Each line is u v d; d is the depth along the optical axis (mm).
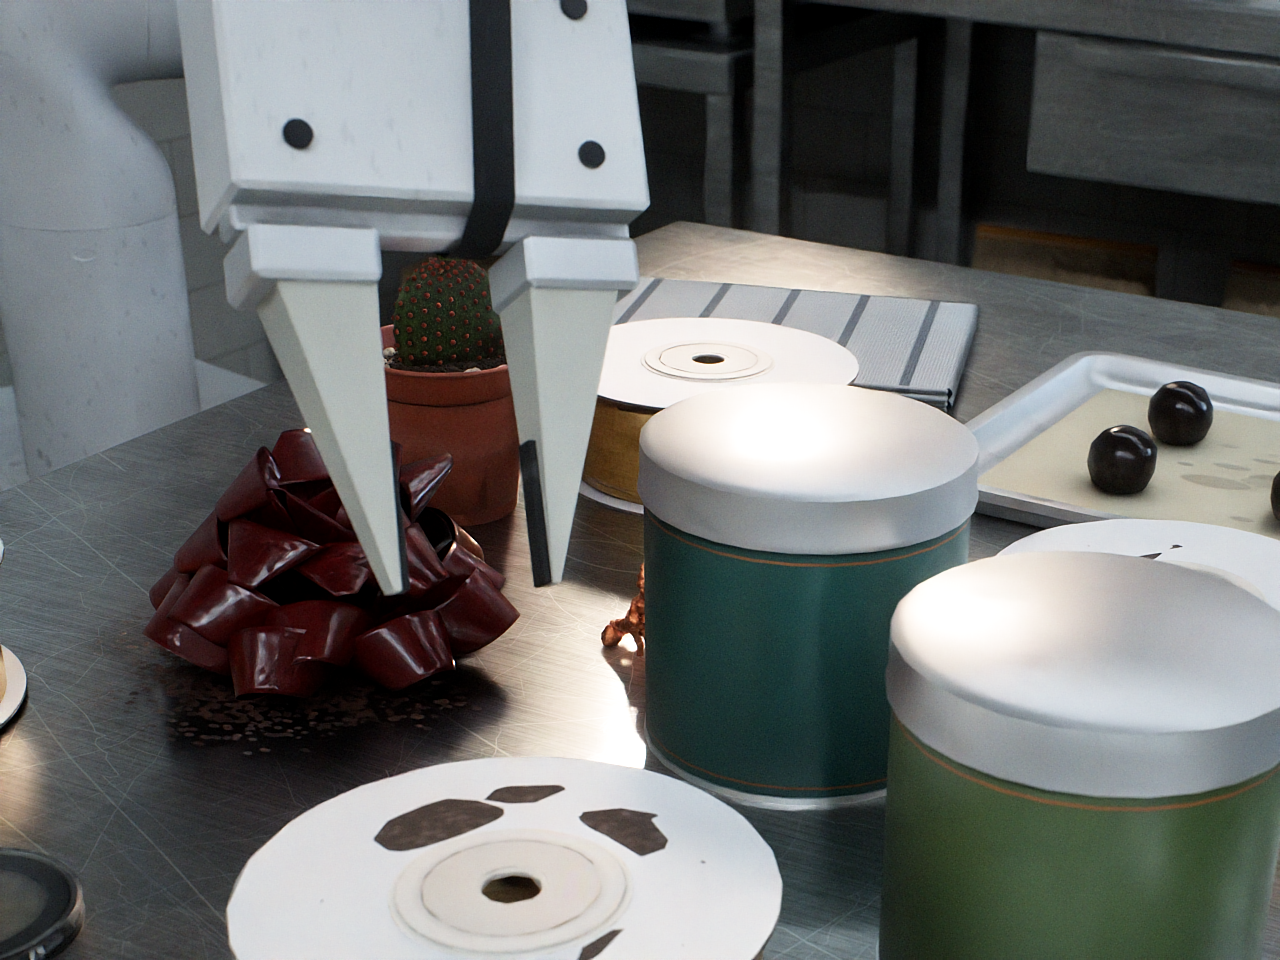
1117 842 404
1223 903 422
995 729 399
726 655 519
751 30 2472
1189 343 941
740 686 522
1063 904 412
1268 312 2470
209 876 489
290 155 402
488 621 585
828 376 732
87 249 1019
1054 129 2149
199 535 575
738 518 499
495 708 575
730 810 445
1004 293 1003
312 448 595
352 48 411
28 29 961
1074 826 403
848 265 1036
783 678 518
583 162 434
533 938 396
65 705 563
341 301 411
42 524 677
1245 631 434
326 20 409
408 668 562
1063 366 852
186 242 2630
